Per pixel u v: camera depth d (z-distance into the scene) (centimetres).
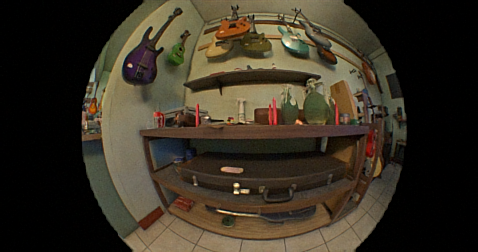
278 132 25.2
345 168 27.6
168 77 61.0
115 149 16.1
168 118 55.4
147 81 32.7
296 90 73.6
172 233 24.1
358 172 19.5
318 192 27.9
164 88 59.6
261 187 34.9
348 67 53.6
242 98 74.5
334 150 49.6
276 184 34.1
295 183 32.8
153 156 50.2
